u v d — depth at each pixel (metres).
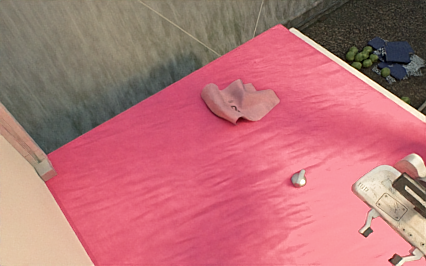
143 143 0.922
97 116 1.668
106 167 0.872
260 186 0.857
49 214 0.627
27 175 0.677
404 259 0.498
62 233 0.625
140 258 0.739
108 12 1.554
